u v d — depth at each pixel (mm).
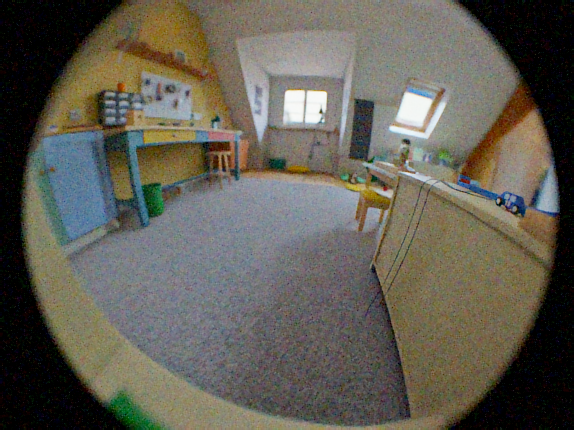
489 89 1133
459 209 270
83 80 519
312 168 3856
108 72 691
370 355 391
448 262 282
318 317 542
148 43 903
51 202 406
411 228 482
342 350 418
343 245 1003
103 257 629
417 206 459
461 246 250
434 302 294
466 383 115
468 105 1516
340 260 864
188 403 88
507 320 102
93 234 730
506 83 892
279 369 362
